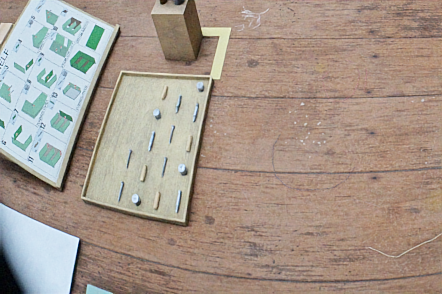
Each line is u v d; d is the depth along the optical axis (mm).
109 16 864
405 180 650
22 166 473
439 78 818
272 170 642
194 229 541
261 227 565
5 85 530
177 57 785
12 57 577
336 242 562
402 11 959
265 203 596
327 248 553
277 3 948
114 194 542
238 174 627
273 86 772
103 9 879
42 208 475
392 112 751
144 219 531
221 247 528
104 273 440
